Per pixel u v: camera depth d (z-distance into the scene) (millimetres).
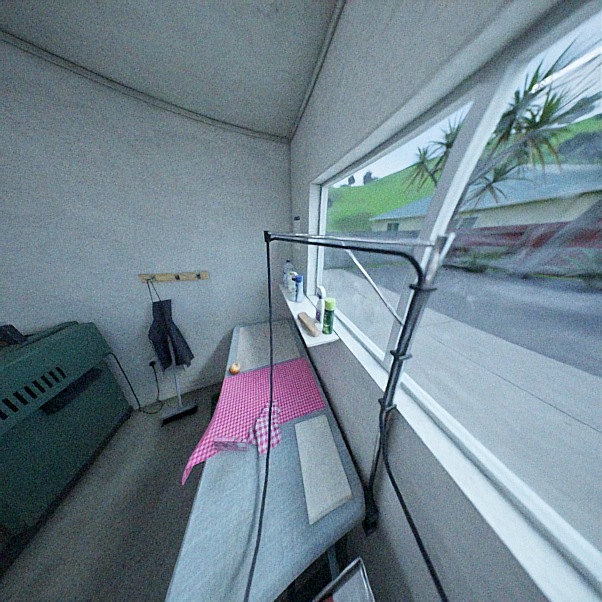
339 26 702
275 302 1965
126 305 1522
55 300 1401
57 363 1246
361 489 762
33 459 1293
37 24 957
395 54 481
